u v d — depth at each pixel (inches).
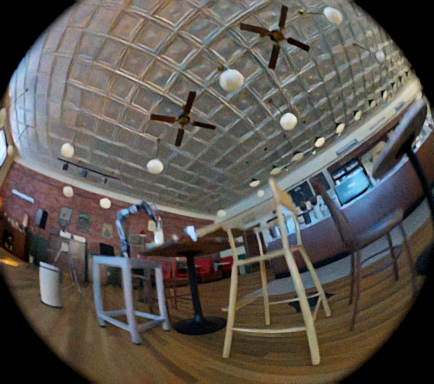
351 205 72.90
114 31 39.07
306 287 49.08
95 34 32.83
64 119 78.15
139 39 53.10
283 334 18.84
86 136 106.21
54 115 67.69
